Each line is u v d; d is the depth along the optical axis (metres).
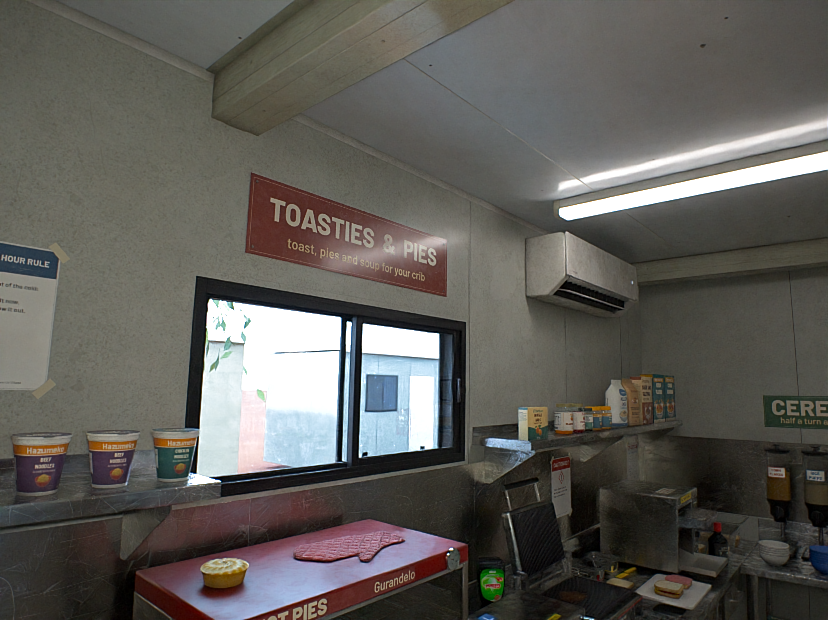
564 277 2.539
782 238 2.921
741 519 3.325
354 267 1.802
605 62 1.379
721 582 2.549
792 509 3.149
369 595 1.144
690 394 3.625
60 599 1.085
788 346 3.274
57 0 1.169
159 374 1.290
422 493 1.968
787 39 1.251
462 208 2.315
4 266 1.065
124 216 1.257
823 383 3.128
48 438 0.898
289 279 1.604
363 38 1.101
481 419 2.294
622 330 3.631
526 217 2.680
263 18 1.237
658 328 3.822
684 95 1.521
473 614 1.740
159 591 1.059
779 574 2.674
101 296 1.204
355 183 1.843
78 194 1.183
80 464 1.139
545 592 2.109
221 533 1.371
